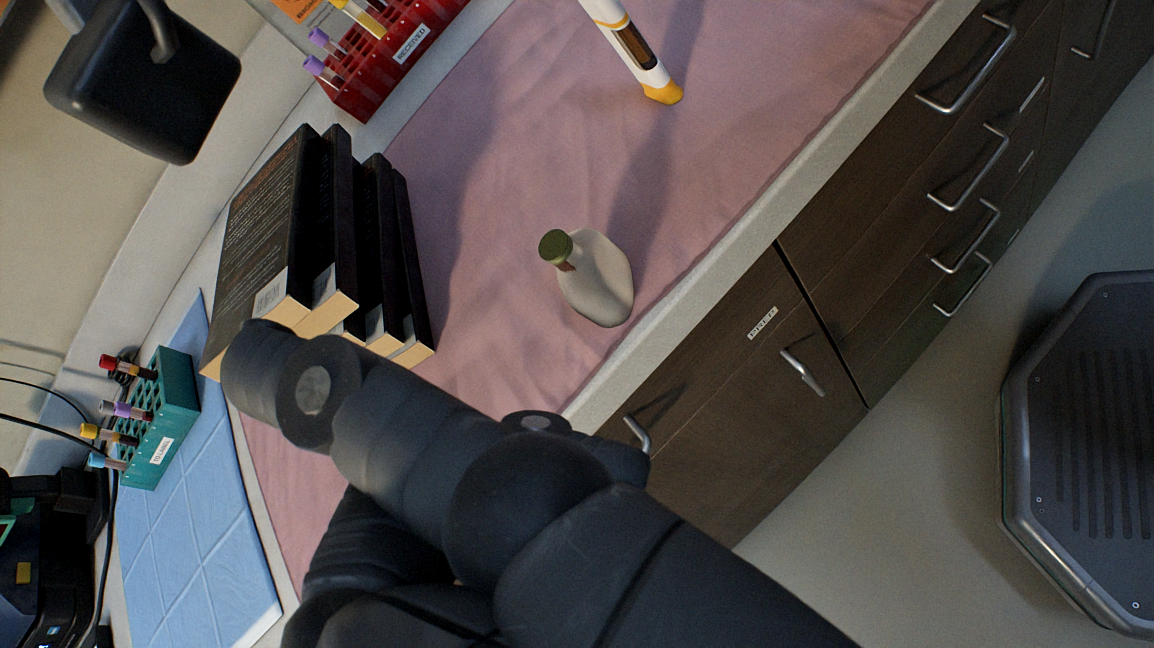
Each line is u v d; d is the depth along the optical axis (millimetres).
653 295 353
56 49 511
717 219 346
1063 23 500
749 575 57
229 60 89
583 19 468
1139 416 617
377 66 564
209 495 544
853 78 327
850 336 645
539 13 502
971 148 535
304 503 460
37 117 537
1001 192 690
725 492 740
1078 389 672
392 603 61
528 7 515
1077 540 618
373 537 77
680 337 373
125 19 71
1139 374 631
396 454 72
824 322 571
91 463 554
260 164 718
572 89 446
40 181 578
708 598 53
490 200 452
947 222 619
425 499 69
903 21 319
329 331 390
